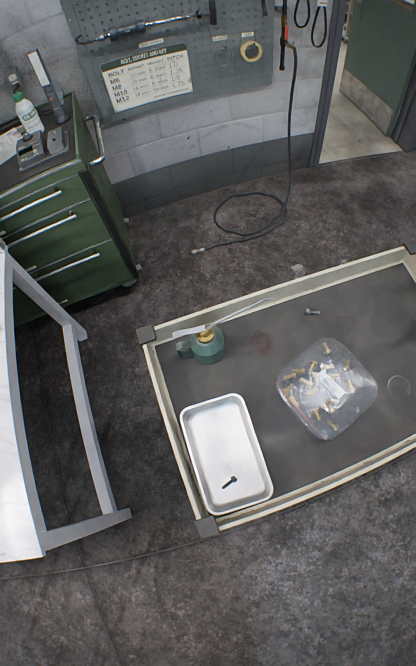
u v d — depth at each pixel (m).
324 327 0.819
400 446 0.686
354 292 0.850
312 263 1.829
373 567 1.222
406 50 1.561
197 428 0.740
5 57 0.879
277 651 1.104
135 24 0.934
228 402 0.753
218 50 1.194
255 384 0.778
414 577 1.174
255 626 1.165
